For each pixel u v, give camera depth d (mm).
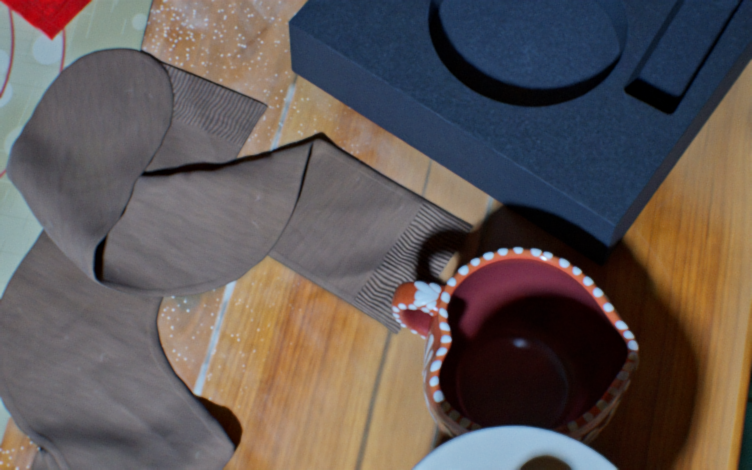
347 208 825
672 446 772
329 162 839
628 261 819
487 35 857
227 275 806
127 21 879
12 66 865
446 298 730
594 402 763
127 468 743
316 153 841
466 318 779
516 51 852
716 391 786
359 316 801
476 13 863
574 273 738
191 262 808
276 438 769
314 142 836
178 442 753
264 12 887
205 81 861
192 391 779
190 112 852
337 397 780
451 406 707
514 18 863
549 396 776
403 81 808
